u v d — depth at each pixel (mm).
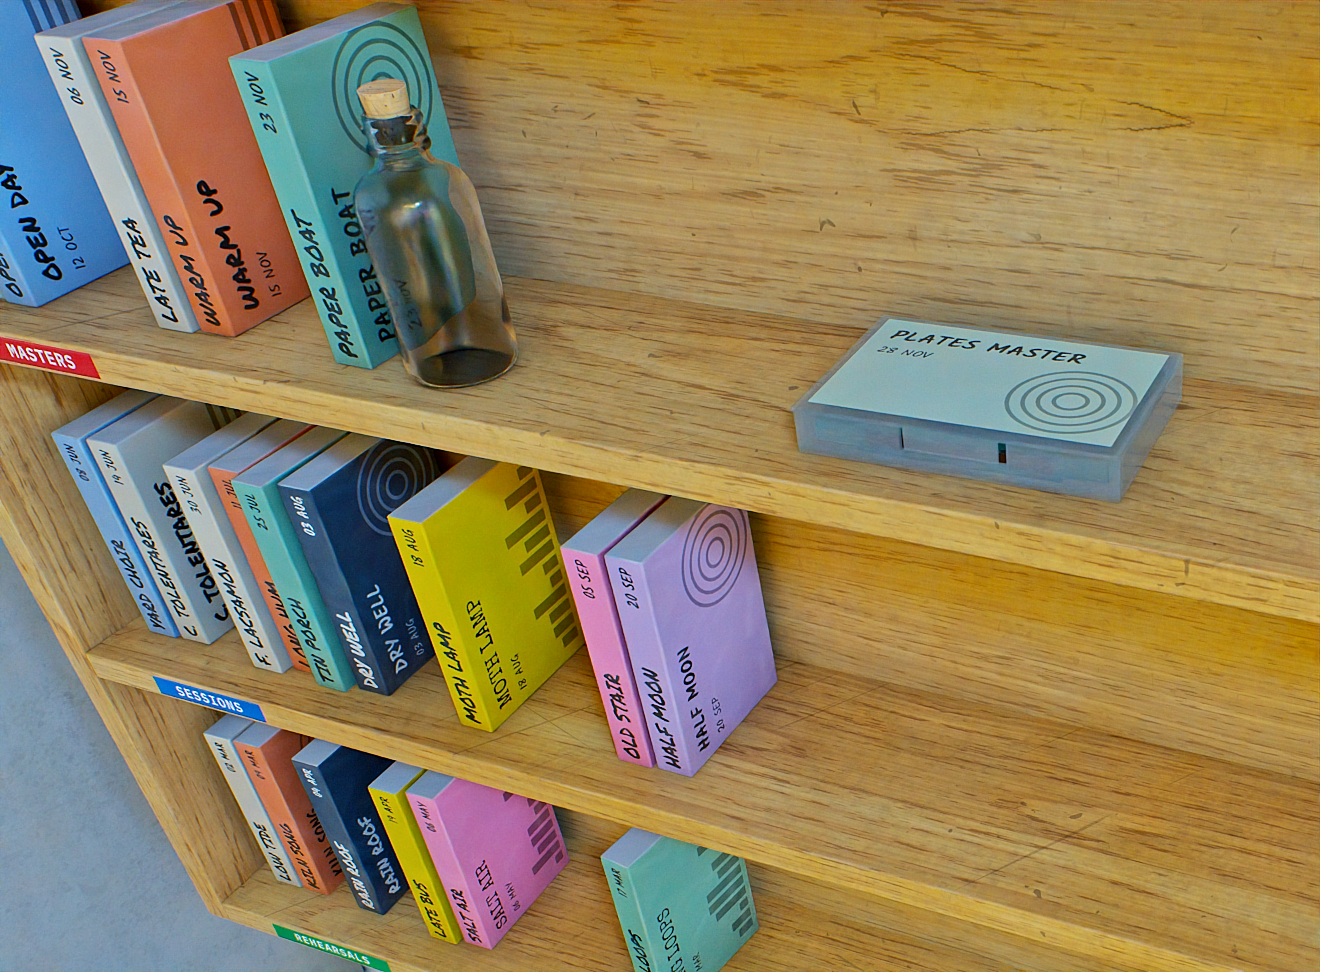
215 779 806
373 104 485
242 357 565
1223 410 508
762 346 558
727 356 552
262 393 552
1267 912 564
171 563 689
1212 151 476
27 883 811
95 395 694
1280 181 474
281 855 819
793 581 664
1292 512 457
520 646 665
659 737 624
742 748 647
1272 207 480
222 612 721
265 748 764
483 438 522
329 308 541
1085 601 608
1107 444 458
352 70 514
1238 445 490
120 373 577
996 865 588
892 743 647
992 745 644
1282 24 445
